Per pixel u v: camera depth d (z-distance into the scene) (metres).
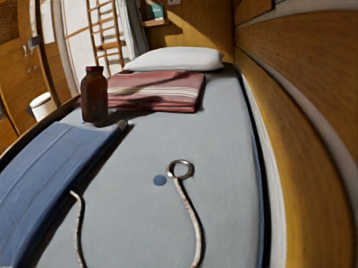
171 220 0.174
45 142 0.340
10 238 0.078
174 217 0.177
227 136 0.315
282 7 0.155
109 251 0.130
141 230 0.162
